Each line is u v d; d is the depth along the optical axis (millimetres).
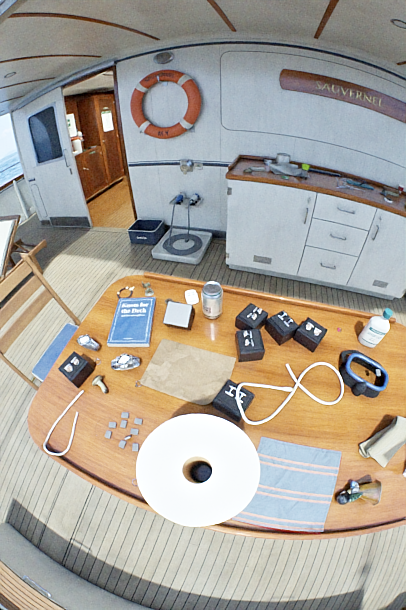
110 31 743
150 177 2183
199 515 241
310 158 1642
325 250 1632
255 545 654
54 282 2072
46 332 1625
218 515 241
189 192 2206
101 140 3275
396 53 538
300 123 1453
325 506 343
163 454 316
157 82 1451
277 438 495
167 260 2245
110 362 660
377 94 1002
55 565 384
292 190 1404
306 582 407
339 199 1330
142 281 885
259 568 540
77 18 425
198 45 1138
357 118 1239
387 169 1426
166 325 740
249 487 273
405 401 502
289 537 289
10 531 435
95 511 760
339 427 492
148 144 1924
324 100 1241
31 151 2116
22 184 3104
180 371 642
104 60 1283
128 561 557
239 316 716
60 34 534
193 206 2125
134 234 2398
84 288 1992
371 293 1829
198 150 1872
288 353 673
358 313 746
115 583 417
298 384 592
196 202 2163
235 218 1683
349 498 324
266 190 1462
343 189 1333
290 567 514
